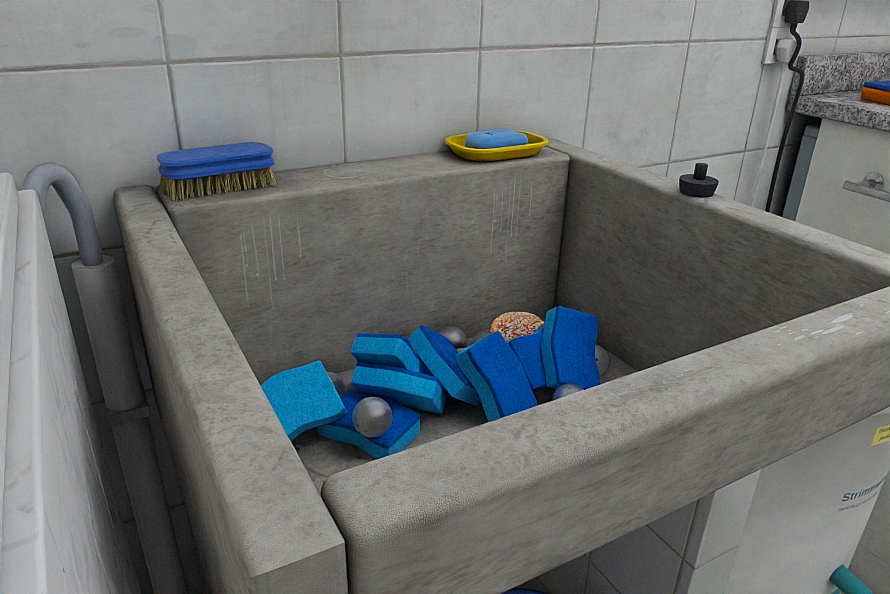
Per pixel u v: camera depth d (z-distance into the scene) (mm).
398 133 887
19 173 692
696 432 401
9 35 641
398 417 741
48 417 321
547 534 367
